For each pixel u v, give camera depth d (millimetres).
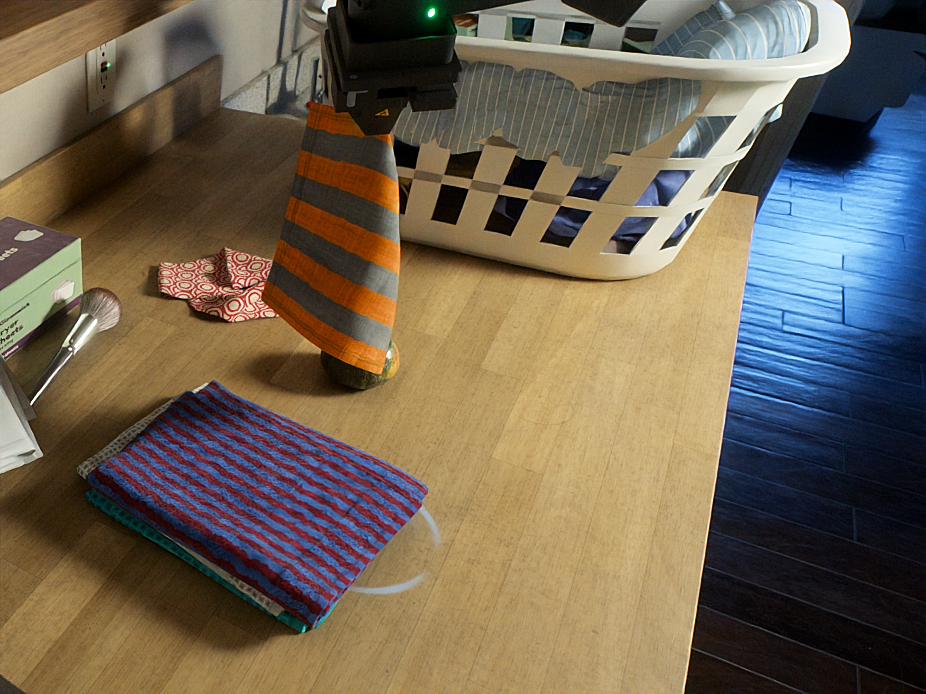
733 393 2274
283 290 697
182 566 656
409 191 1002
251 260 1008
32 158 1095
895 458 2045
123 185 1233
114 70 1176
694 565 626
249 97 1557
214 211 1146
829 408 2202
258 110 1611
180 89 1330
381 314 654
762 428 2158
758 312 2565
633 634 583
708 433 738
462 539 660
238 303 919
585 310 901
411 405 794
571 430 752
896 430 2121
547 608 604
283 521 640
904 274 2679
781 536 1878
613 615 596
